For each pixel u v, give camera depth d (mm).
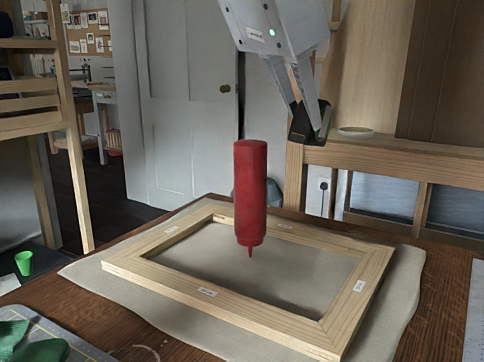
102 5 4524
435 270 638
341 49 965
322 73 1008
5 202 2194
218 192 2777
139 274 596
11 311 537
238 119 2684
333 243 689
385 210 1345
